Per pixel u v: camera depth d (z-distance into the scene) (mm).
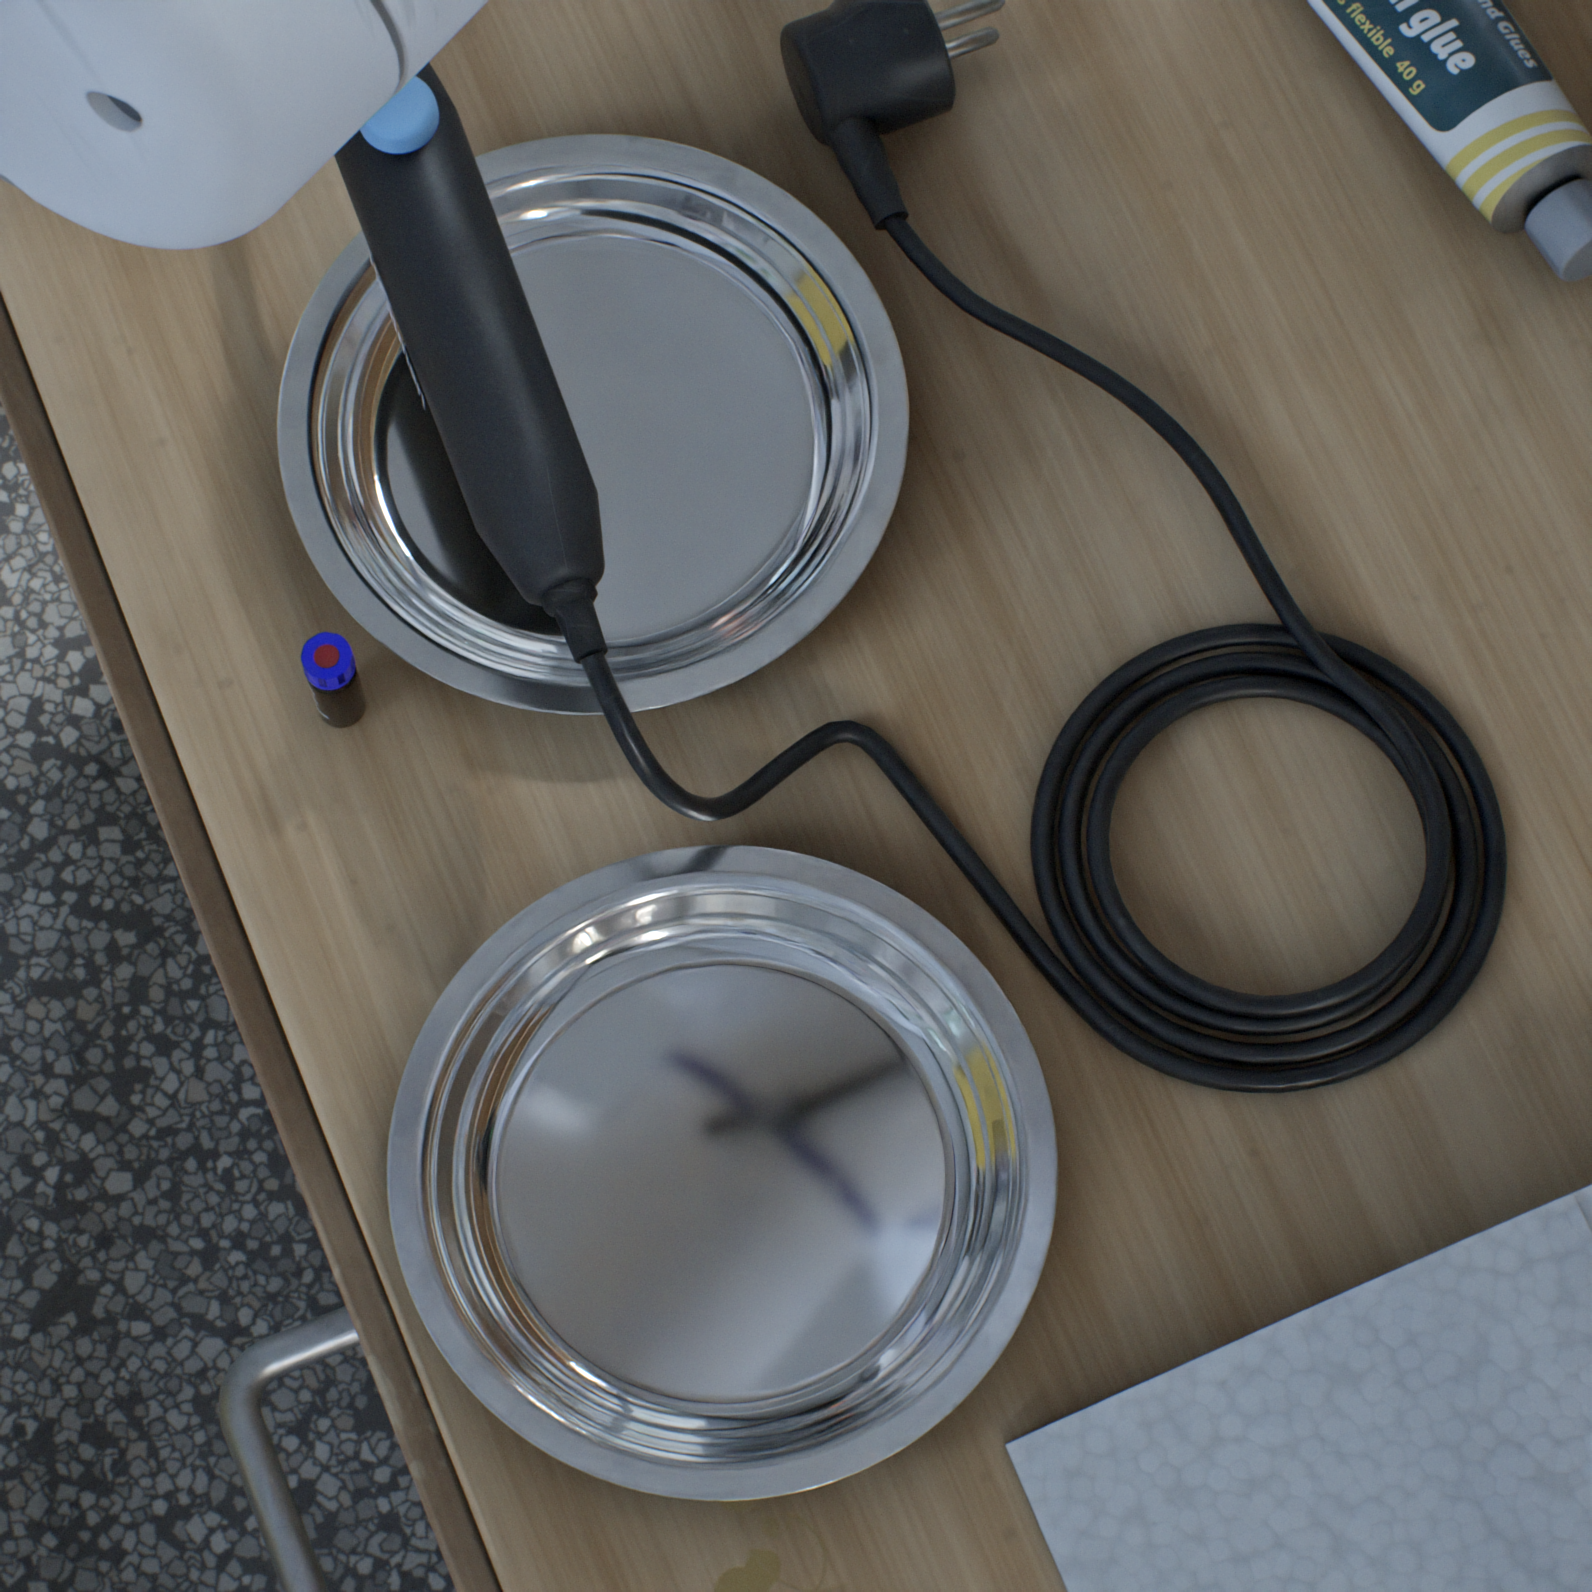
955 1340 887
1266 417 970
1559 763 944
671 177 973
